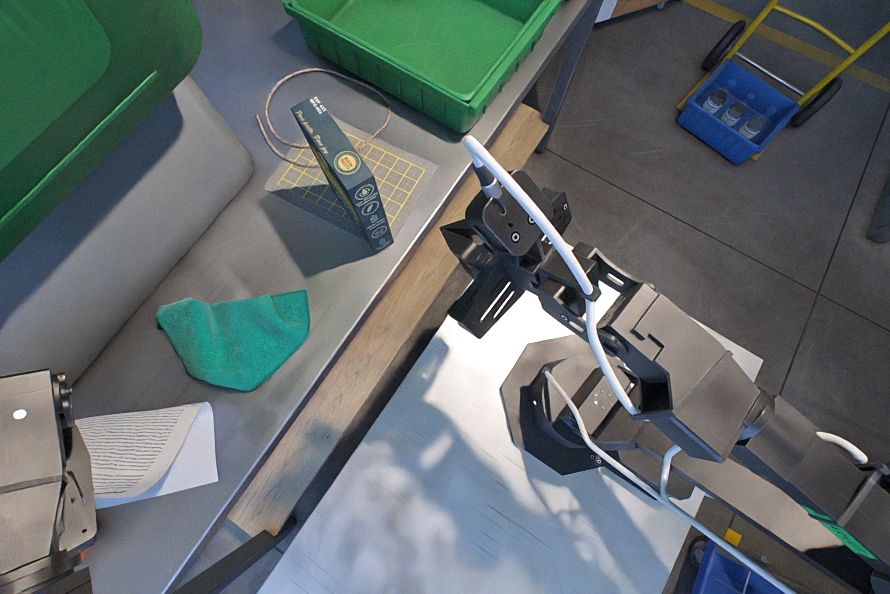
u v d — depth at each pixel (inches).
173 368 22.39
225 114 27.26
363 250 24.57
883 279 60.75
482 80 24.00
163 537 20.03
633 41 73.35
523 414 23.93
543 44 29.40
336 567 21.85
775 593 42.25
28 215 13.46
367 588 21.59
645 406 11.56
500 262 12.86
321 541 22.20
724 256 61.45
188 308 21.87
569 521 22.65
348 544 22.17
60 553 8.51
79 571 8.76
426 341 57.06
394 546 22.18
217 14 29.77
